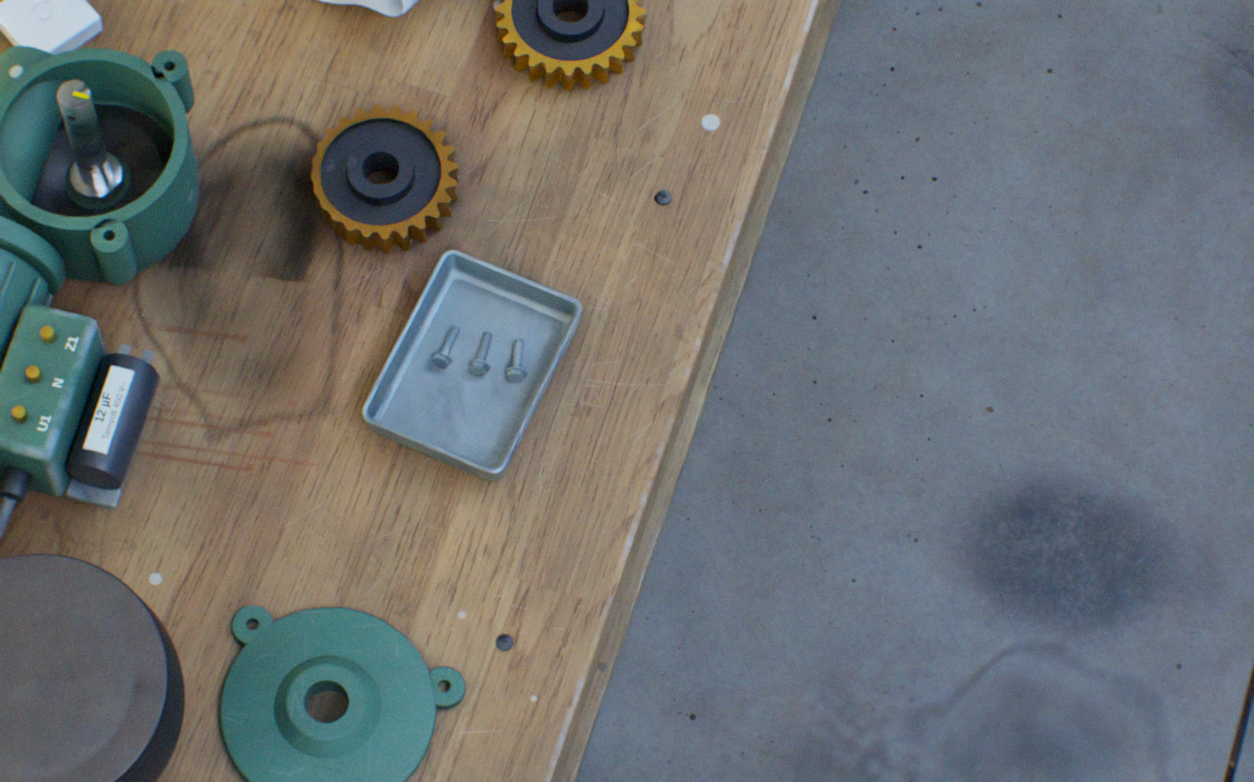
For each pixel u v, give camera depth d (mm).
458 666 1718
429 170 1825
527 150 1850
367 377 1789
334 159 1828
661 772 2609
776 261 2806
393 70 1871
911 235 2819
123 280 1771
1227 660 2656
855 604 2673
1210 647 2661
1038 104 2876
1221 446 2738
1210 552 2696
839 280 2799
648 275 1818
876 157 2851
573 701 1711
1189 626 2668
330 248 1822
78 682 1615
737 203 1838
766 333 2776
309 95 1864
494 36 1882
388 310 1806
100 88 1818
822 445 2733
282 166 1843
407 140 1833
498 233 1827
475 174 1843
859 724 2629
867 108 2872
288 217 1829
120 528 1748
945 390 2756
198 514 1753
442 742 1700
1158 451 2735
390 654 1713
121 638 1628
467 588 1737
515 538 1749
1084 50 2901
